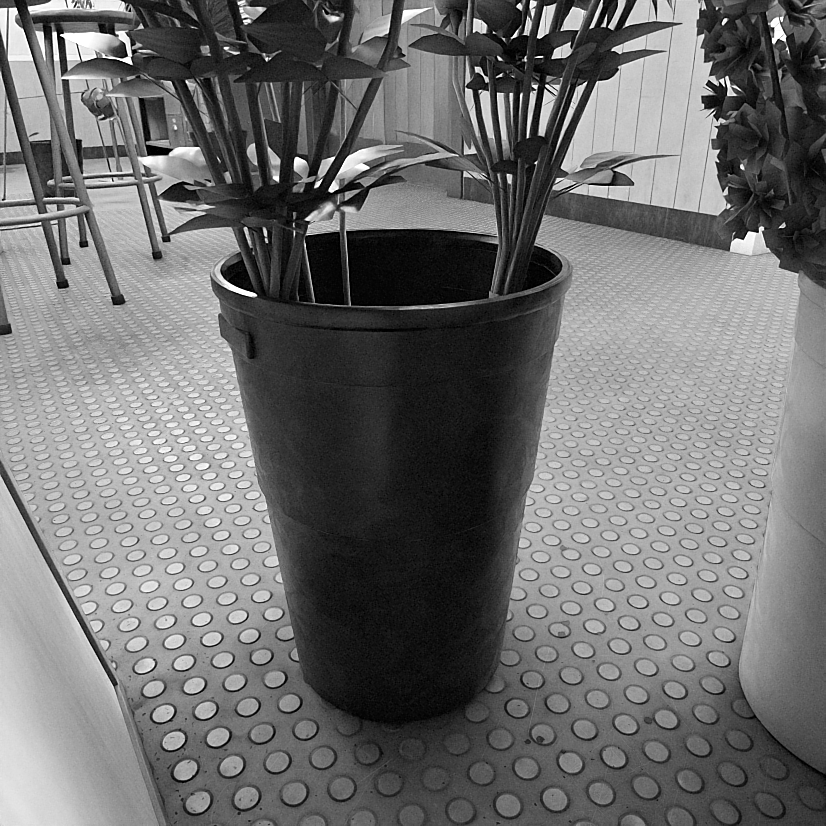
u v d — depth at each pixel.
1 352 1.241
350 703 0.495
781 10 0.414
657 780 0.452
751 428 0.938
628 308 1.473
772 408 0.999
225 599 0.623
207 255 1.995
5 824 0.155
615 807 0.434
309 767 0.464
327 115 0.310
